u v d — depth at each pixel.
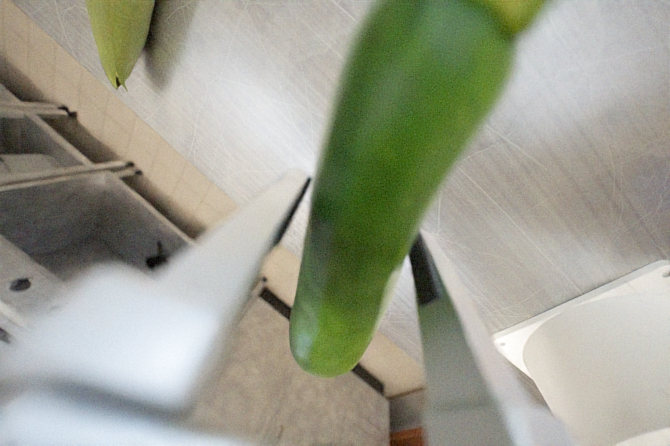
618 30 0.088
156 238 1.296
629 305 0.125
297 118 0.137
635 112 0.098
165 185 1.349
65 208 1.113
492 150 0.120
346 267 0.060
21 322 0.645
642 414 0.094
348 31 0.111
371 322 0.079
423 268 0.069
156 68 0.144
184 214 1.421
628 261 0.127
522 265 0.145
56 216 1.103
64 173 1.021
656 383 0.096
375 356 1.605
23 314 0.658
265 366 1.159
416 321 0.189
